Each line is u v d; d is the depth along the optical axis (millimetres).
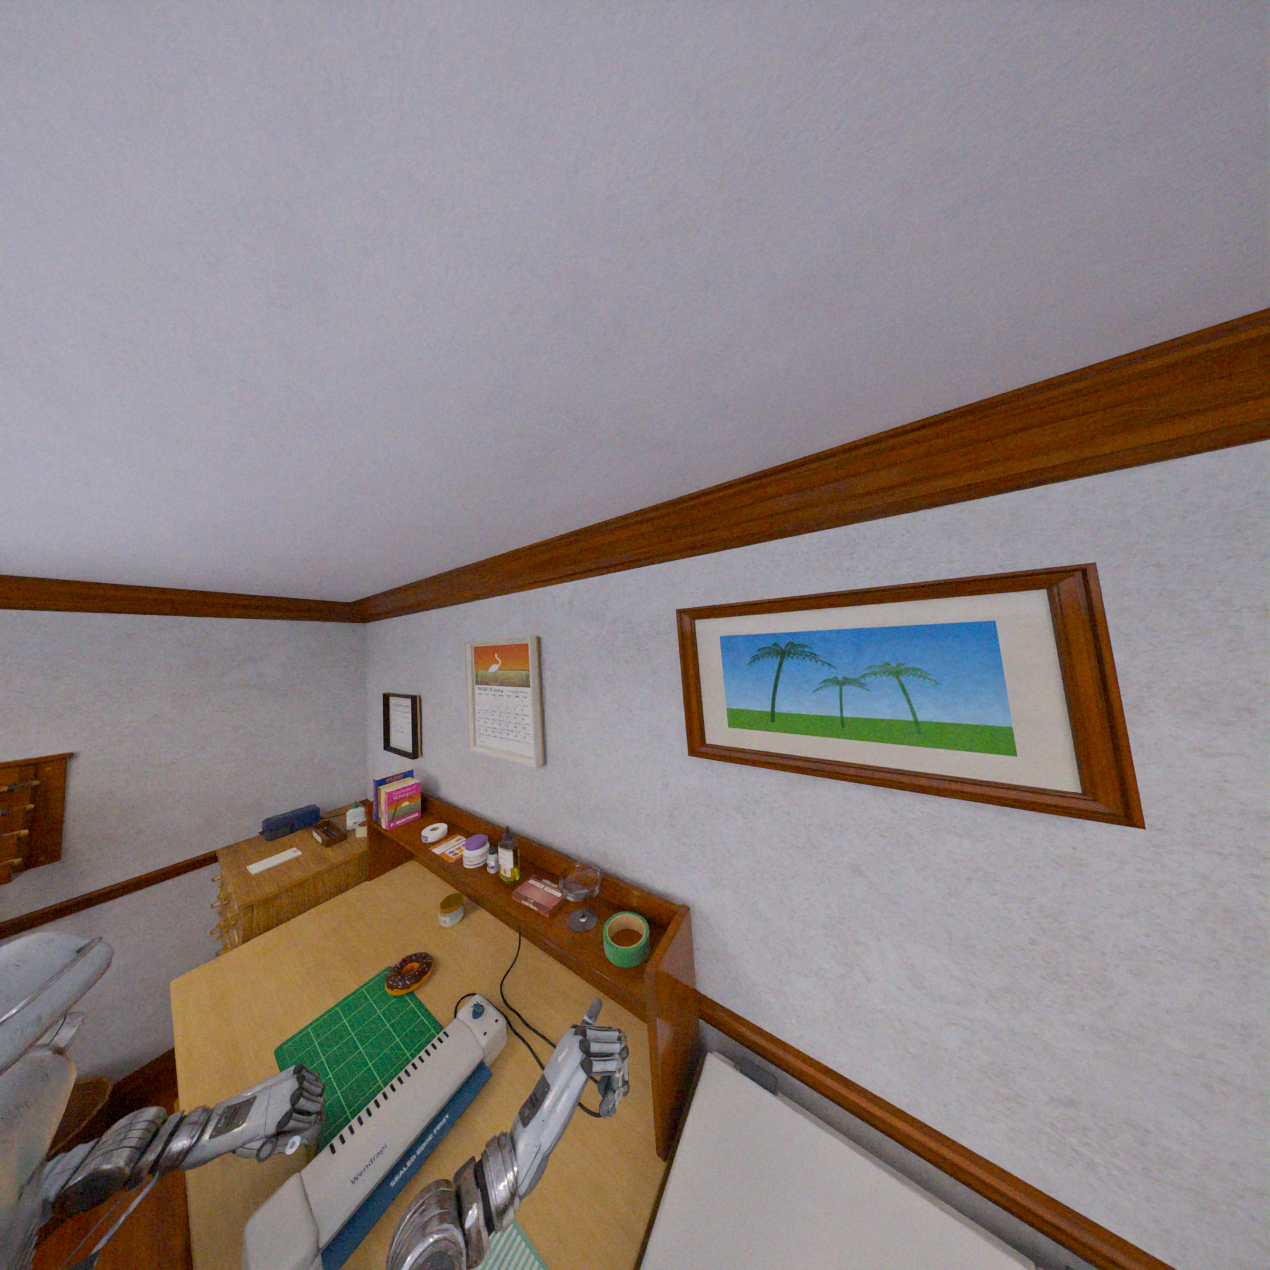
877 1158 491
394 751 1468
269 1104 522
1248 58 170
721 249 243
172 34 152
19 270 239
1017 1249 439
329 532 749
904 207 224
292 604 1505
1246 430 357
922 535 512
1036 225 237
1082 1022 414
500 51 160
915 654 495
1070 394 380
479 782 1158
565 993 784
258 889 1043
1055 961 427
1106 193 221
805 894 588
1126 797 376
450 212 217
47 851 1021
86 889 1075
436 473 526
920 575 512
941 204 223
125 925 1125
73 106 171
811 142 193
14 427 392
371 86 168
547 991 790
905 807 515
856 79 172
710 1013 655
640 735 791
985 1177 443
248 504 603
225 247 231
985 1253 396
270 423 402
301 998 797
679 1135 558
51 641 1069
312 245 232
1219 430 361
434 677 1357
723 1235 415
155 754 1208
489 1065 646
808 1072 559
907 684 499
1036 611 429
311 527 718
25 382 332
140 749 1183
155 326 282
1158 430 380
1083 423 395
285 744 1490
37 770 1021
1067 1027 420
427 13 150
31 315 270
